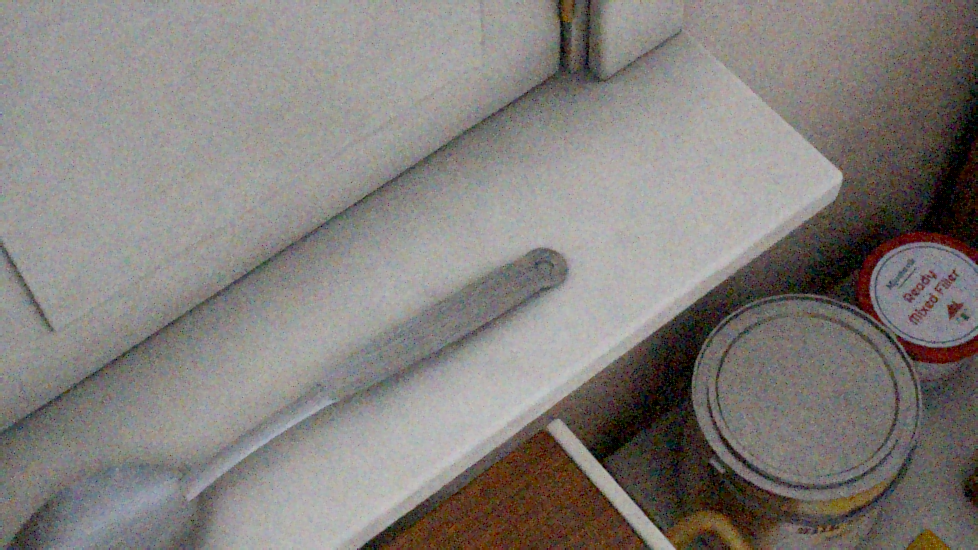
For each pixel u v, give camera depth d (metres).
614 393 1.156
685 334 1.167
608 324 0.698
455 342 0.695
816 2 0.899
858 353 1.065
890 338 1.071
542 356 0.690
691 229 0.723
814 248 1.224
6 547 0.650
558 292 0.707
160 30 0.554
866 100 1.066
